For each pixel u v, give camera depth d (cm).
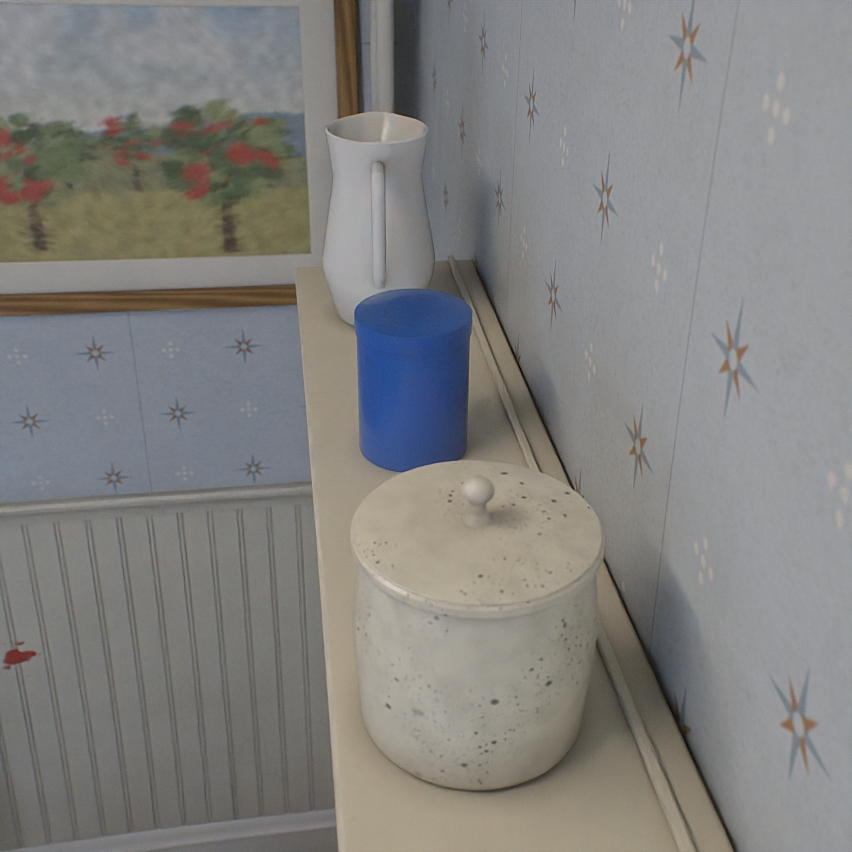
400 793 69.0
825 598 53.5
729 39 61.1
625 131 79.2
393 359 94.1
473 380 114.2
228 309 208.0
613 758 71.5
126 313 206.0
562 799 68.7
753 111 58.4
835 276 50.7
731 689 65.7
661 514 75.7
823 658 54.2
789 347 55.5
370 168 115.0
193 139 192.4
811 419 53.6
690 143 67.1
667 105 70.7
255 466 224.5
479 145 135.4
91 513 224.0
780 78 55.3
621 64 79.5
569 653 66.2
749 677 63.0
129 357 210.1
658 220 73.2
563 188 96.8
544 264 105.1
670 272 71.4
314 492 96.8
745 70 59.2
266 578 237.1
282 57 188.0
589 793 69.2
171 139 192.0
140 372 211.8
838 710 53.2
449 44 154.0
